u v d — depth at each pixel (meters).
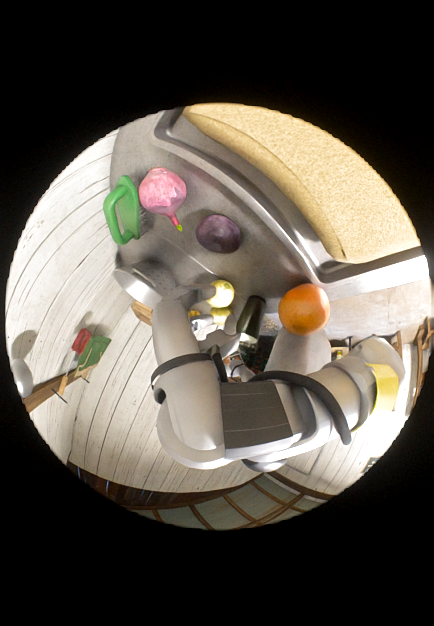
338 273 0.165
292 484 0.943
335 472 0.657
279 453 0.051
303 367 0.274
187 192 0.165
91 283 0.357
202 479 0.981
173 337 0.103
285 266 0.226
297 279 0.238
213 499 0.920
